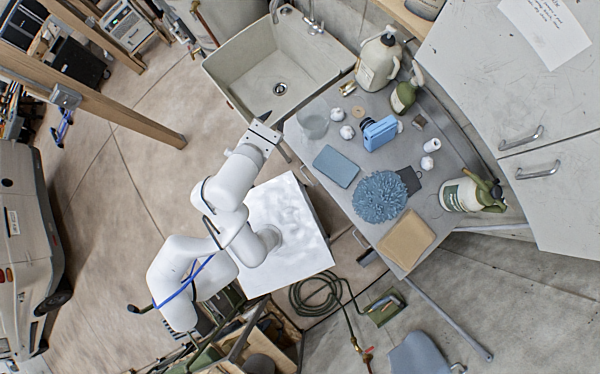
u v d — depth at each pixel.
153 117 1.943
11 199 0.963
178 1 0.740
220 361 0.849
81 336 1.864
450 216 0.831
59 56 1.160
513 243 0.774
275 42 1.235
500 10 0.167
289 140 0.899
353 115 0.885
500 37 0.203
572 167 0.191
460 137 0.767
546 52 0.143
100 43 1.277
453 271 1.039
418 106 0.873
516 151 0.318
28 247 1.023
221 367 0.817
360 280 1.702
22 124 1.685
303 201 0.979
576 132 0.158
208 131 1.880
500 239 0.887
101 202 1.935
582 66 0.094
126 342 1.802
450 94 0.404
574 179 0.194
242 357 1.212
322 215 1.761
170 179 1.876
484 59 0.263
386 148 0.870
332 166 0.828
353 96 0.895
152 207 1.873
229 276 0.634
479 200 0.594
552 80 0.161
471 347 0.539
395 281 1.462
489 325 0.554
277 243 0.964
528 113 0.243
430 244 0.811
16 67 0.268
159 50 2.018
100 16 1.398
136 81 2.009
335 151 0.831
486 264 0.849
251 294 0.965
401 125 0.831
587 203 0.173
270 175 1.811
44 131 2.193
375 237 0.849
